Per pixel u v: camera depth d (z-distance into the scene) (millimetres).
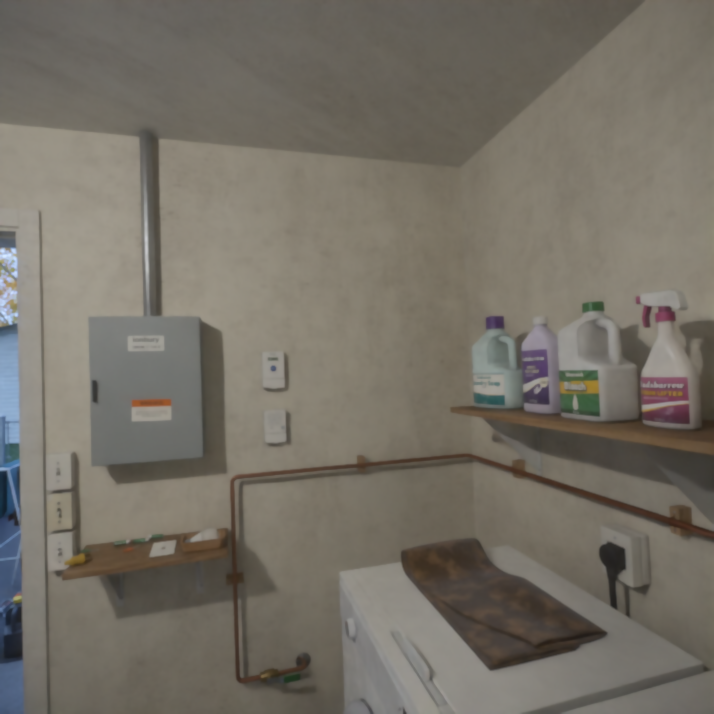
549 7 1117
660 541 1109
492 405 1413
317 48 1229
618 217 1200
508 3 1100
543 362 1205
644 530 1151
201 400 1552
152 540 1570
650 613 1141
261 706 1686
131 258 1622
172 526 1626
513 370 1381
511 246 1650
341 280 1827
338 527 1787
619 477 1220
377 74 1346
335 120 1583
